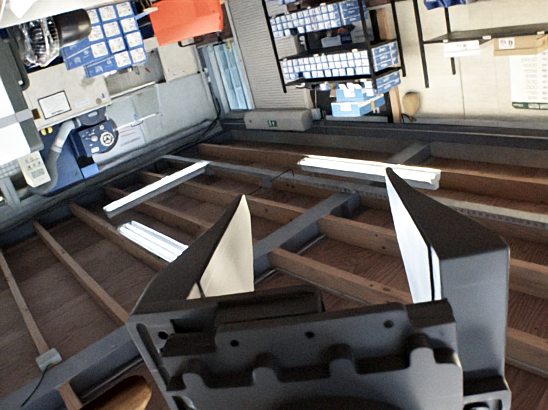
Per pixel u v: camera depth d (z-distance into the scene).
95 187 6.069
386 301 2.573
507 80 3.808
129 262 4.221
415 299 0.162
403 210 0.152
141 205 5.321
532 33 2.756
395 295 2.508
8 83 0.881
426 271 0.130
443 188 4.038
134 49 1.966
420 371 0.102
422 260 0.133
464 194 3.840
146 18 2.604
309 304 0.113
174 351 0.117
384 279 2.997
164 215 4.833
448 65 4.201
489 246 0.113
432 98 4.518
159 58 5.116
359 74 4.105
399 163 4.306
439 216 0.135
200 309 0.121
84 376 2.581
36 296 3.995
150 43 4.985
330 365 0.103
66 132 4.772
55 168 4.886
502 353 0.127
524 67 3.631
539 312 2.296
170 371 0.118
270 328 0.107
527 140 3.831
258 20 5.917
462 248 0.116
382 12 4.411
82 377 2.573
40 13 0.768
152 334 0.128
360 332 0.105
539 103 3.669
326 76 4.433
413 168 3.603
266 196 4.955
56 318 3.529
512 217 2.761
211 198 5.121
